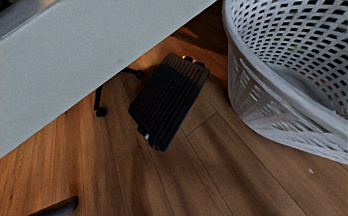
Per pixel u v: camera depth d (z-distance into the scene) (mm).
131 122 701
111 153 649
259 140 484
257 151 470
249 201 415
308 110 121
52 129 872
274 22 409
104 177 602
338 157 184
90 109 849
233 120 545
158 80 707
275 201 398
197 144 544
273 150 457
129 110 721
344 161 187
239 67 240
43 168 738
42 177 710
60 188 645
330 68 411
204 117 590
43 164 752
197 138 556
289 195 394
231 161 480
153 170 550
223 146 511
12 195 715
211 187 462
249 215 401
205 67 654
